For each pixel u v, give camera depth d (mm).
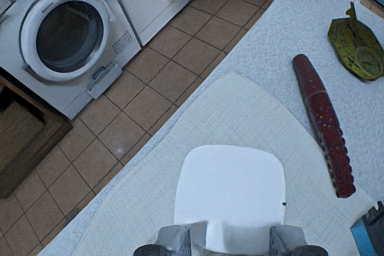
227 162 143
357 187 136
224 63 227
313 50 195
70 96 1293
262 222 121
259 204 126
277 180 128
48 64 1063
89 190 1188
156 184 200
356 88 165
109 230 198
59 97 1247
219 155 147
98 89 1364
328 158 146
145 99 1293
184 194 144
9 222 1284
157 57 1385
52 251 209
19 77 1029
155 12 1334
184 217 139
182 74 1273
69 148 1344
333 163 139
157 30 1437
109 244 193
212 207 135
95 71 1307
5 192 1323
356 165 144
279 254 69
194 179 146
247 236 121
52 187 1277
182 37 1380
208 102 214
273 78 201
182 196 144
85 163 1264
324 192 147
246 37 230
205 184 142
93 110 1395
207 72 1221
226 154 145
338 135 143
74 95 1308
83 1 972
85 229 208
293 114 181
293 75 194
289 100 187
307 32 204
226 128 198
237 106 202
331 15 200
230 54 230
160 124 1197
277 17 224
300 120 177
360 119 154
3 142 1218
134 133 1231
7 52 927
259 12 1254
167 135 215
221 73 223
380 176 129
